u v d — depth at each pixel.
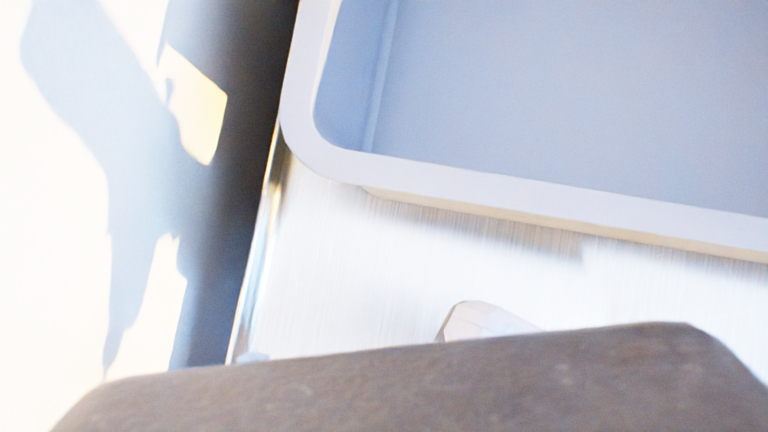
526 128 0.531
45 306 0.340
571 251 0.521
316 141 0.388
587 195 0.375
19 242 0.312
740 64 0.528
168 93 0.432
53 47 0.312
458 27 0.544
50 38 0.309
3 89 0.285
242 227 0.626
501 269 0.522
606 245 0.520
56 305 0.349
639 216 0.372
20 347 0.326
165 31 0.414
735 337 0.506
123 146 0.388
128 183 0.401
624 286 0.515
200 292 0.548
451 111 0.536
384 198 0.525
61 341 0.360
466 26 0.544
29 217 0.315
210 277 0.565
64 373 0.369
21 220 0.310
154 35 0.402
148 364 0.473
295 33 0.396
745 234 0.368
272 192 0.528
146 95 0.404
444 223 0.529
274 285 0.530
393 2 0.548
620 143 0.525
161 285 0.471
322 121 0.417
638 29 0.536
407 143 0.534
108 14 0.351
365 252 0.529
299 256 0.532
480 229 0.527
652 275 0.515
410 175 0.382
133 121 0.394
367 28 0.493
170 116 0.440
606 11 0.539
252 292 0.521
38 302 0.334
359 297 0.525
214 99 0.508
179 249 0.491
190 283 0.523
